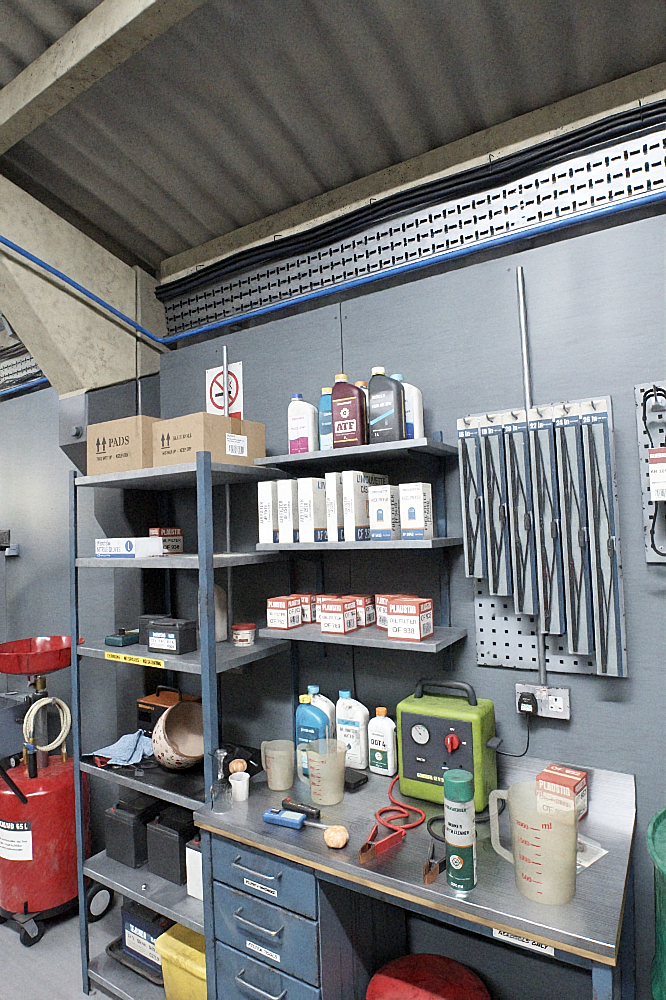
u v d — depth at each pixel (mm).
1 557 2891
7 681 3137
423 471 1817
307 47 1575
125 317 2280
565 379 1591
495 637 1661
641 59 1486
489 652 1667
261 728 2141
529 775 1591
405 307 1870
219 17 1497
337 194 2036
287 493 1765
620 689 1488
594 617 1444
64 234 2135
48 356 2153
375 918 1572
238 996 1452
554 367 1608
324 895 1363
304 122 1818
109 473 1932
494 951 1638
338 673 1965
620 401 1512
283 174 2014
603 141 1555
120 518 2315
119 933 2256
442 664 1761
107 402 2266
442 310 1799
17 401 3164
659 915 1026
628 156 1540
